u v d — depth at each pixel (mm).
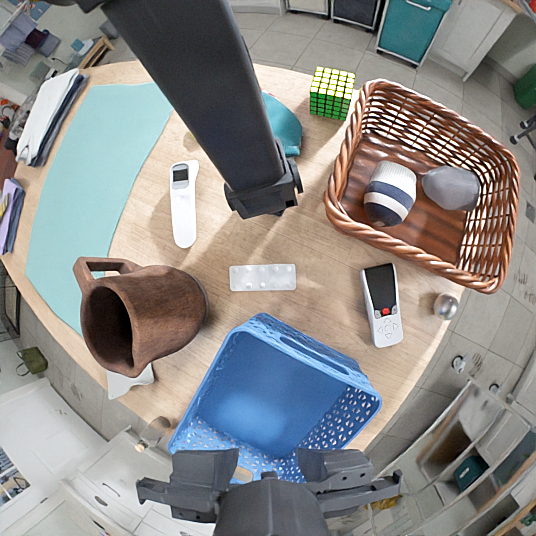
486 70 958
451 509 406
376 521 1066
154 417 397
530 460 334
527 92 738
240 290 362
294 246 350
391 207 266
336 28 1163
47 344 1619
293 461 309
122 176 392
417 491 892
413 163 312
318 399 341
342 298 341
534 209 969
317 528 53
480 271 241
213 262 369
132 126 391
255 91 112
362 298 337
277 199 230
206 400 369
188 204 339
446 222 306
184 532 713
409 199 262
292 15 1209
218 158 161
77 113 426
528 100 795
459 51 787
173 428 391
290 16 1212
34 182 463
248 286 356
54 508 493
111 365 204
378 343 313
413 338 324
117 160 396
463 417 868
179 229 350
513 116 951
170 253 380
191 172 330
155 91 383
